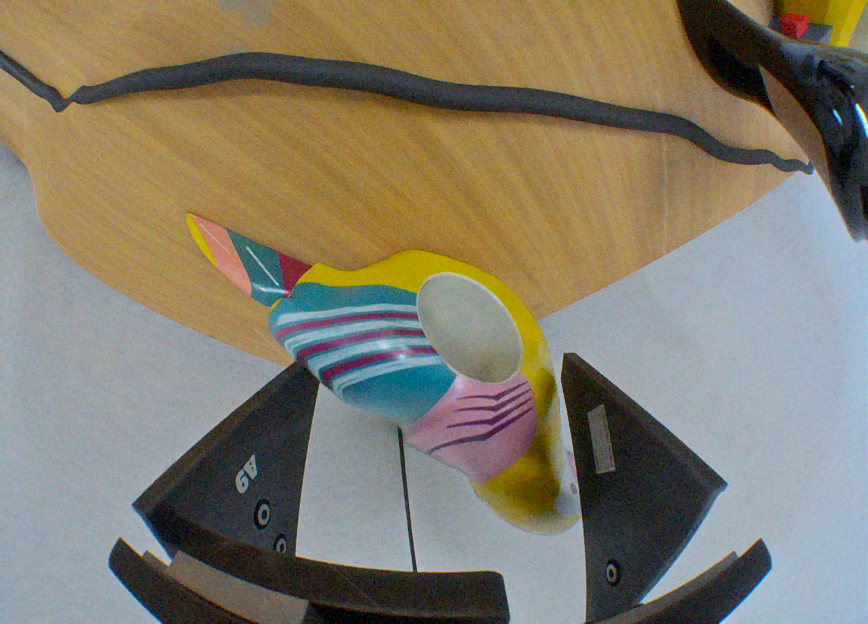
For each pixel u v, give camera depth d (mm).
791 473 62
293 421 80
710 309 139
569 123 76
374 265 89
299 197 85
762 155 72
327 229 97
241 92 56
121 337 99
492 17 51
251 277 77
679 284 157
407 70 61
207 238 76
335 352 73
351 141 74
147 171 62
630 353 162
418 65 60
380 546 167
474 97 63
